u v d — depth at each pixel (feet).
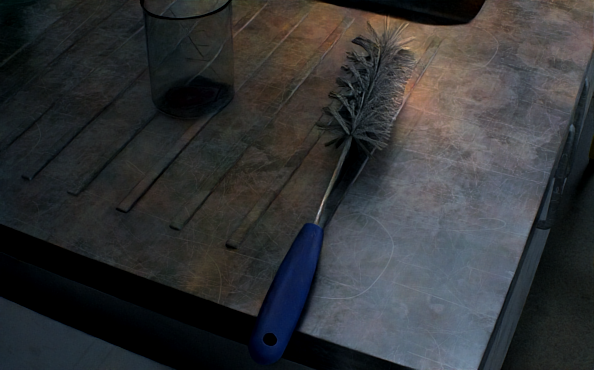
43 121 2.380
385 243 2.008
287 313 1.773
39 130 2.348
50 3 2.922
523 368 5.406
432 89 2.497
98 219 2.069
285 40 2.704
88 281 2.029
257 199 2.127
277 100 2.438
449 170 2.213
